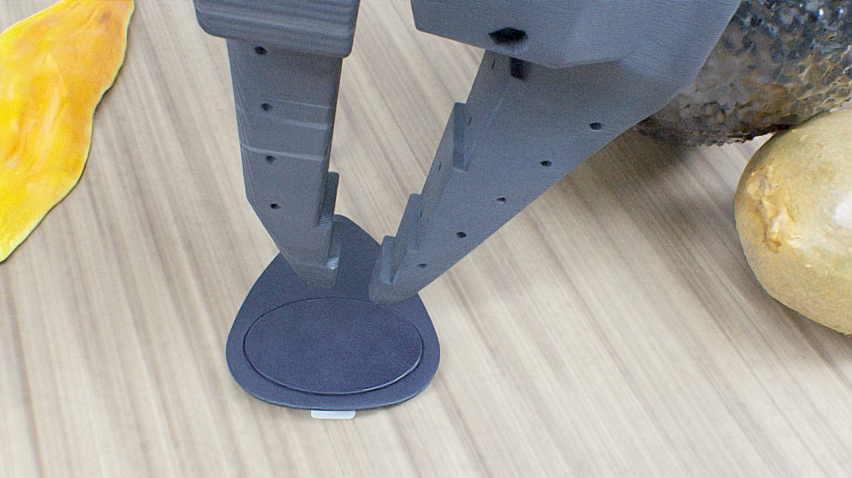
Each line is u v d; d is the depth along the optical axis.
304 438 0.165
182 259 0.187
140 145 0.207
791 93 0.162
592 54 0.107
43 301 0.177
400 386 0.167
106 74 0.216
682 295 0.196
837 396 0.183
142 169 0.202
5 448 0.157
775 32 0.151
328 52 0.108
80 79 0.208
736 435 0.175
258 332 0.170
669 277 0.199
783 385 0.184
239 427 0.165
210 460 0.160
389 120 0.221
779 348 0.190
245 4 0.102
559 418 0.173
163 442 0.161
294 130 0.131
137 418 0.164
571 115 0.125
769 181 0.172
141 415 0.164
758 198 0.173
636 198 0.213
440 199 0.140
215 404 0.167
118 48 0.221
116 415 0.164
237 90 0.127
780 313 0.196
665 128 0.193
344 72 0.231
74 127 0.202
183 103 0.217
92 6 0.225
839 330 0.176
